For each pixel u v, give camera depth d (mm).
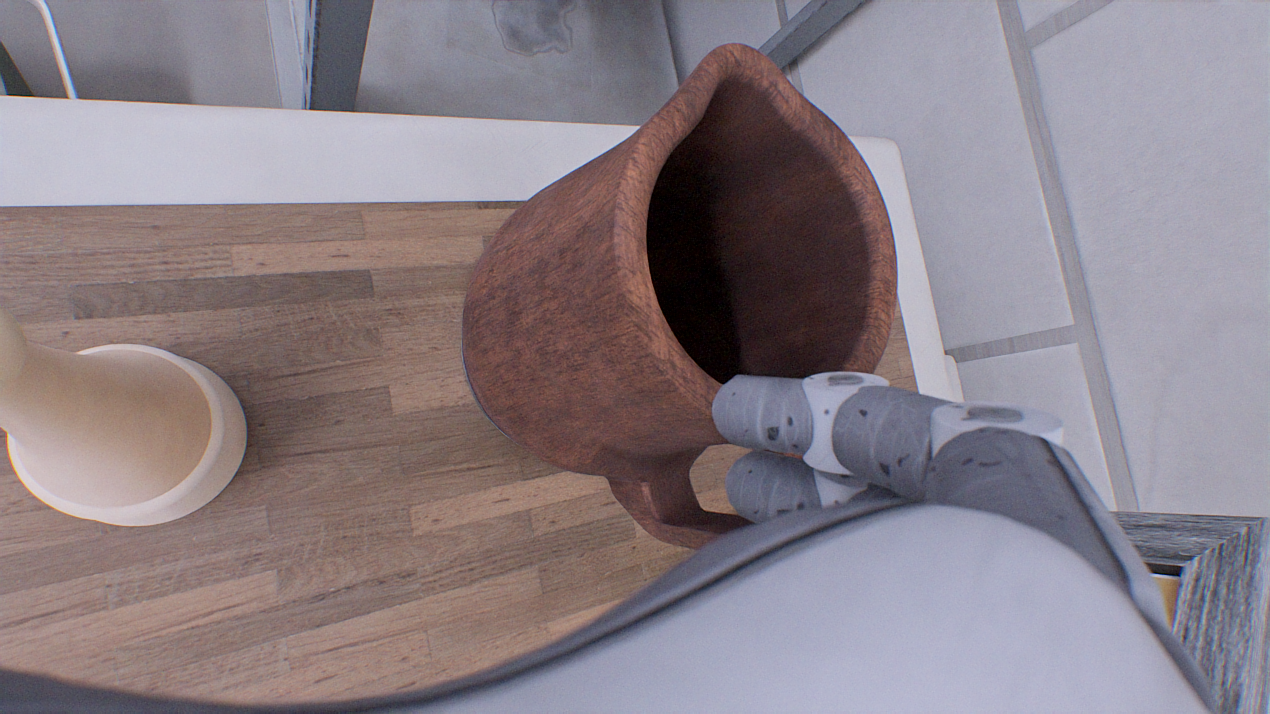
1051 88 498
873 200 218
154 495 204
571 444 254
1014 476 57
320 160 314
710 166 243
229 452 243
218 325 283
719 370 308
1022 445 63
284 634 277
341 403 300
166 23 1061
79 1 1013
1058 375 519
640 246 176
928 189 599
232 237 290
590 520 345
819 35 652
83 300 263
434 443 316
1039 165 513
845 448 87
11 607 241
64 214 265
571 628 332
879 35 623
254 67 1111
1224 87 411
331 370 300
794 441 94
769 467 106
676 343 180
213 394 221
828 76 682
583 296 193
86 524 254
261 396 286
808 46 670
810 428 93
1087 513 50
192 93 1063
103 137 276
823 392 90
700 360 327
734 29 798
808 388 93
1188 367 445
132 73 1030
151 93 1037
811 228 241
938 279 601
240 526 276
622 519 354
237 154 298
